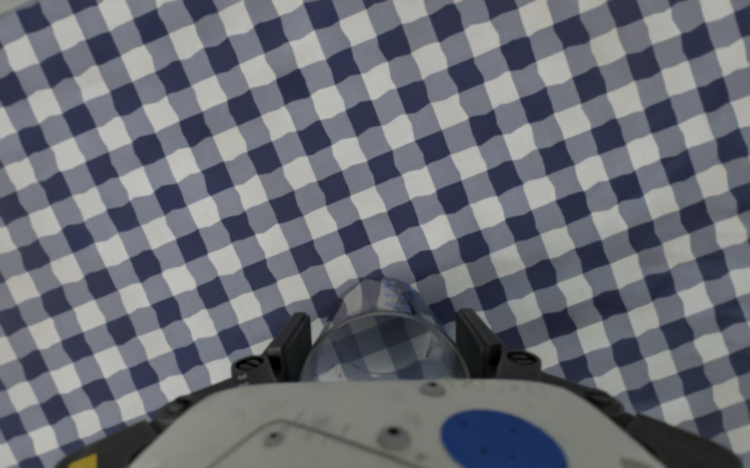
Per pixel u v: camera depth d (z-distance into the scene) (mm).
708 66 188
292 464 53
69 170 198
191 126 195
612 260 197
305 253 199
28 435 211
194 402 95
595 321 200
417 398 72
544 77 190
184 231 199
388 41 189
